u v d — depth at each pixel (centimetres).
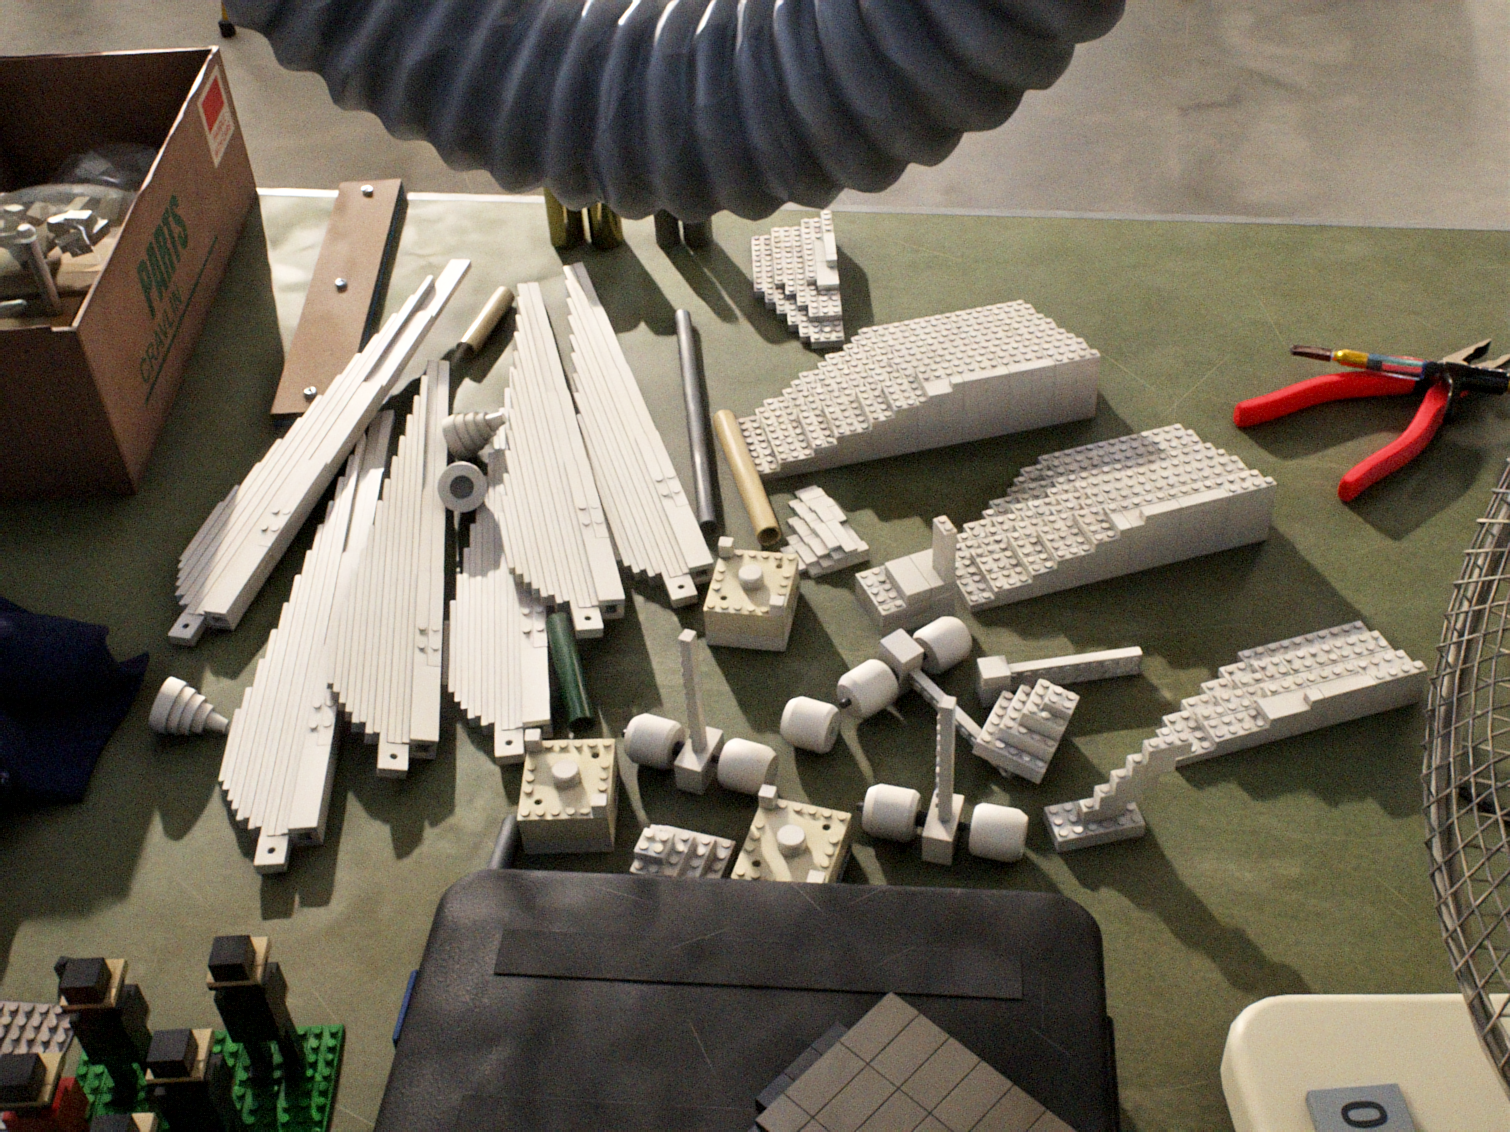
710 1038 71.7
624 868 92.6
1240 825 92.5
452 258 140.1
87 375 112.4
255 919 91.3
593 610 104.3
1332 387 118.8
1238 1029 78.7
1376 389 119.3
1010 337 123.2
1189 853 91.3
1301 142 308.1
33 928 91.6
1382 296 129.1
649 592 108.9
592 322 130.5
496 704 100.8
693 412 120.9
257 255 142.1
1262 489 106.5
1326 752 96.1
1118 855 91.5
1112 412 120.2
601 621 103.6
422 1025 72.9
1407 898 88.5
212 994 87.9
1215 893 89.3
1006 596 106.0
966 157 310.4
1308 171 300.4
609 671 103.8
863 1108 67.5
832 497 114.9
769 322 130.8
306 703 101.3
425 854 94.0
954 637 100.4
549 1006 73.3
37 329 110.1
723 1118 68.9
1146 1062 82.2
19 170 147.7
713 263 137.5
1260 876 90.0
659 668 103.7
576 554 108.2
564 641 102.6
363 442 120.4
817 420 117.9
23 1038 86.4
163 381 125.1
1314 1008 79.1
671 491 113.7
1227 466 109.8
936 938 74.9
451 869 93.1
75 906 92.6
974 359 118.1
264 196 149.4
